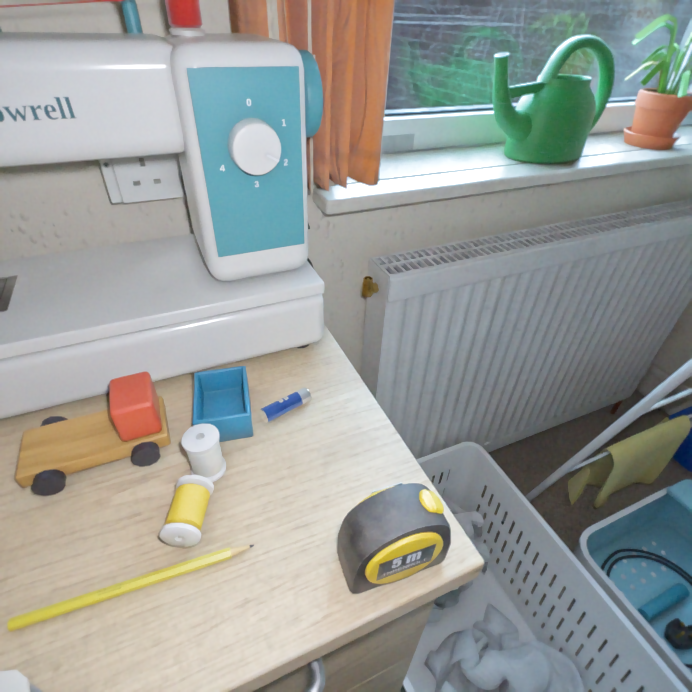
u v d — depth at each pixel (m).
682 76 0.769
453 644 0.888
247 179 0.370
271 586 0.289
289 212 0.403
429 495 0.273
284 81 0.338
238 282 0.434
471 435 1.047
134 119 0.326
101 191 0.511
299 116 0.357
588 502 1.172
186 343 0.412
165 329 0.398
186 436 0.332
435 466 0.991
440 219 0.742
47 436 0.354
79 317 0.379
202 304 0.401
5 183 0.469
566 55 0.670
